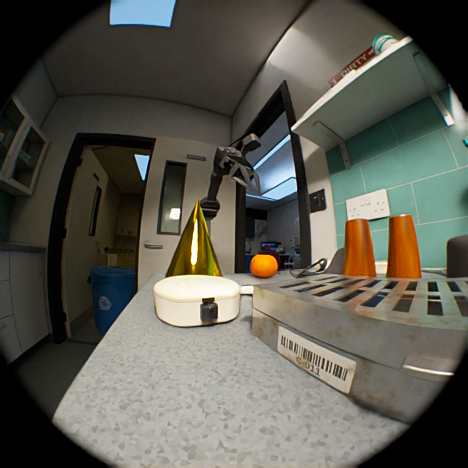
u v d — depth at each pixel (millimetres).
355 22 237
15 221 711
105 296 1245
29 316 559
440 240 201
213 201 697
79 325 1146
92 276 1258
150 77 1132
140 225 1268
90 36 448
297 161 723
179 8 496
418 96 180
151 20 542
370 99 274
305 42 563
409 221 116
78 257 1291
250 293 195
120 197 4297
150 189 1206
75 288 1187
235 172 432
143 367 52
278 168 3114
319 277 123
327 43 431
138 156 2564
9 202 638
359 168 430
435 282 50
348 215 469
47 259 864
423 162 232
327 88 512
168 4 435
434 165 203
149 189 1203
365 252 143
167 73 1127
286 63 763
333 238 539
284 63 783
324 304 55
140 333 81
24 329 463
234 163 426
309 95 622
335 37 375
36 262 744
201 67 1108
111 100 1209
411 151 259
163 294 102
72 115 1010
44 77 509
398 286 61
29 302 596
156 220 1200
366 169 406
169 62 1006
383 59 148
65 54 464
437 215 210
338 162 510
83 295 1345
